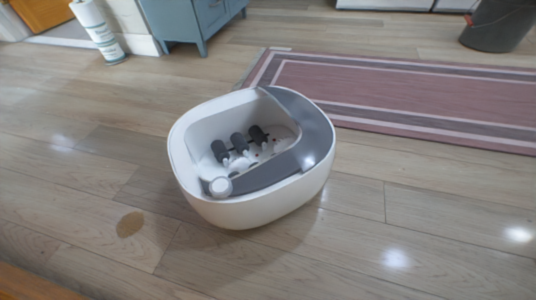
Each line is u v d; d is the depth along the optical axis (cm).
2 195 73.6
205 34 122.7
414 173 70.9
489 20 112.1
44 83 122.8
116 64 133.8
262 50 136.2
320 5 188.1
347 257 55.4
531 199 63.0
